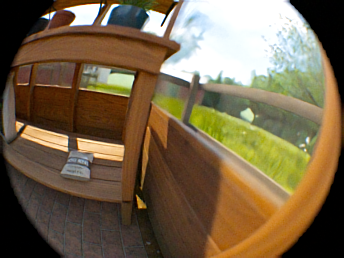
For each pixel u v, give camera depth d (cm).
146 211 57.5
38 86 48.2
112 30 17.1
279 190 43.4
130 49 21.3
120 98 83.6
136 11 23.9
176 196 32.2
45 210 20.4
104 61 20.2
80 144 59.0
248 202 12.6
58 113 66.1
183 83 153.1
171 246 26.8
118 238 33.1
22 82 85.5
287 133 1542.8
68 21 14.4
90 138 70.3
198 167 26.1
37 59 10.9
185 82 153.6
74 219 30.1
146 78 26.5
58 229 17.1
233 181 16.6
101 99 78.4
